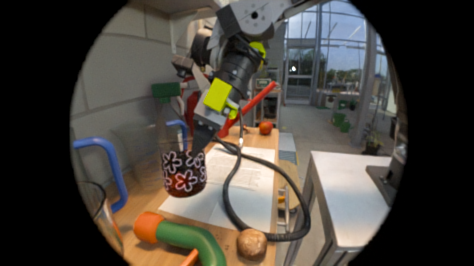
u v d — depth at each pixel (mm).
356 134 2160
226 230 260
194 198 334
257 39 243
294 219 1125
